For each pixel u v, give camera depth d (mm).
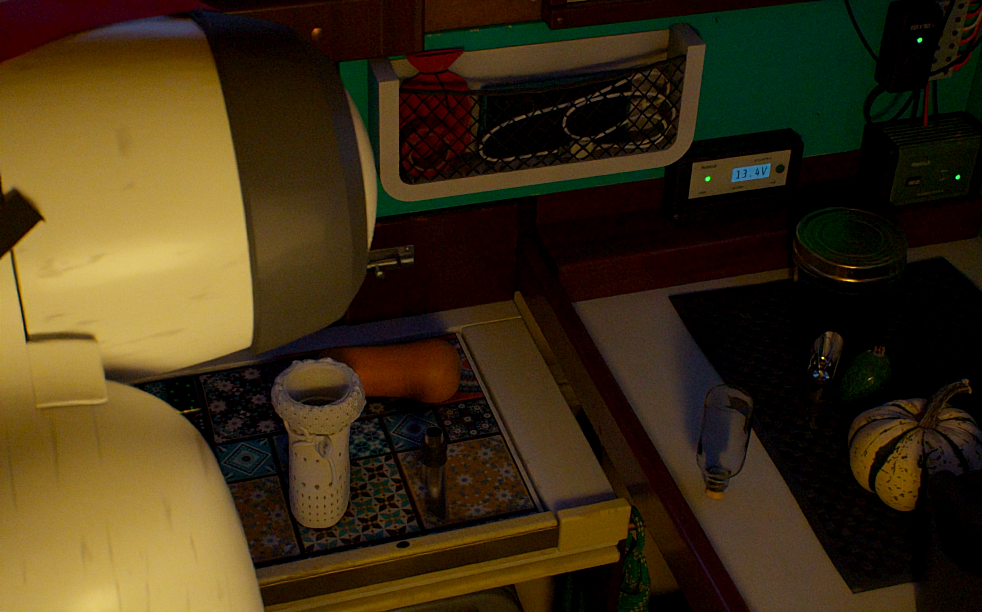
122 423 408
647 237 1459
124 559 386
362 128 459
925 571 1109
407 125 1332
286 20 1244
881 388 1291
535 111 1328
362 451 1319
